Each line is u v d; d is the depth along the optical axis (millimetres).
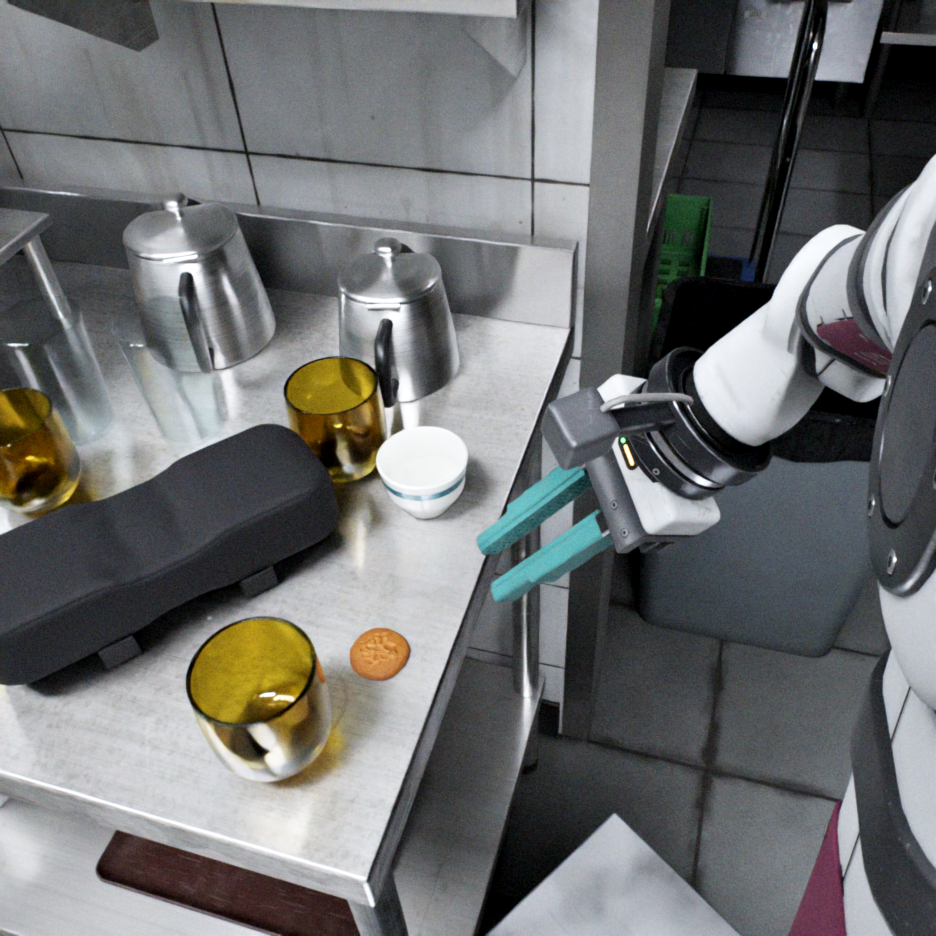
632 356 1061
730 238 2664
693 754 1481
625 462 427
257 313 875
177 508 639
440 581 671
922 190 170
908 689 126
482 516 718
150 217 839
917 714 119
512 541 527
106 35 764
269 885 1112
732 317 1478
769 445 420
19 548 607
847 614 1510
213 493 639
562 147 804
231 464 659
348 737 581
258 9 798
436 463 736
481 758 1234
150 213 847
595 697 1518
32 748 585
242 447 672
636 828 1396
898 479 105
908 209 174
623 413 379
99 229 987
